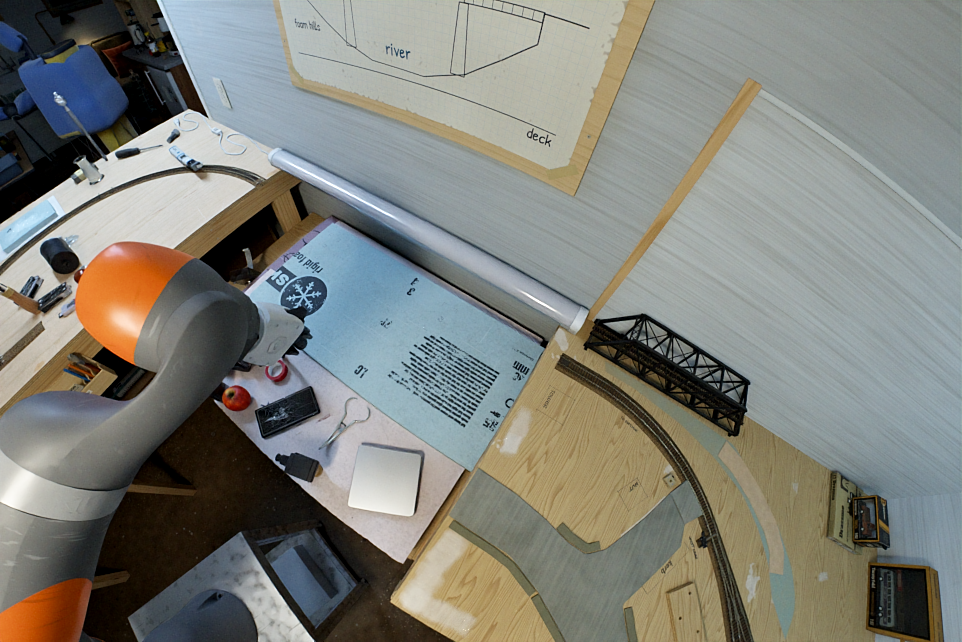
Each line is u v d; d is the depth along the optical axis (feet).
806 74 0.811
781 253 1.338
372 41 1.617
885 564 1.566
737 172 1.221
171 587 1.849
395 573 3.974
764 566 1.682
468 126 1.810
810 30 0.711
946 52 0.509
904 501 1.756
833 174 0.966
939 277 0.889
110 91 4.265
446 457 2.374
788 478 2.054
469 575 1.549
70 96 3.590
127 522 3.384
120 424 0.634
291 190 3.673
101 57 7.327
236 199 2.699
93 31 6.961
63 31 6.188
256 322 1.231
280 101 2.479
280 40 1.915
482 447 2.362
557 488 1.873
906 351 1.172
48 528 0.478
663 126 1.280
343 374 2.476
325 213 3.630
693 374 1.975
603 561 1.657
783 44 0.791
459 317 2.905
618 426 2.135
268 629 1.890
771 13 0.745
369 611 3.624
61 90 3.435
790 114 0.928
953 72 0.525
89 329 0.644
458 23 1.337
